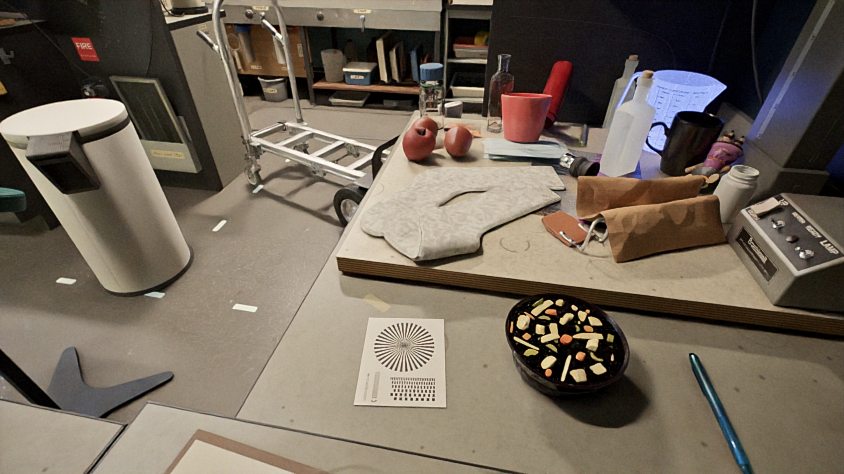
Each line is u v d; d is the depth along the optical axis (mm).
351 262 577
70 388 1271
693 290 522
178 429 304
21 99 1790
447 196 697
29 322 1505
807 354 482
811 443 396
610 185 633
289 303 1589
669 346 491
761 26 898
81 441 296
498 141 884
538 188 714
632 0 912
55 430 303
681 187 621
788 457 386
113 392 1260
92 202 1365
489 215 649
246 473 275
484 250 588
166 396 1262
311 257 1821
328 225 2027
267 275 1721
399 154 853
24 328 1481
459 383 449
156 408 318
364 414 419
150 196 1513
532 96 901
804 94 587
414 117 1130
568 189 734
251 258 1813
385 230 602
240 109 2045
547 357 426
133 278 1575
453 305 545
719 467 378
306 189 2320
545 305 486
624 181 626
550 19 964
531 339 446
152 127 2062
